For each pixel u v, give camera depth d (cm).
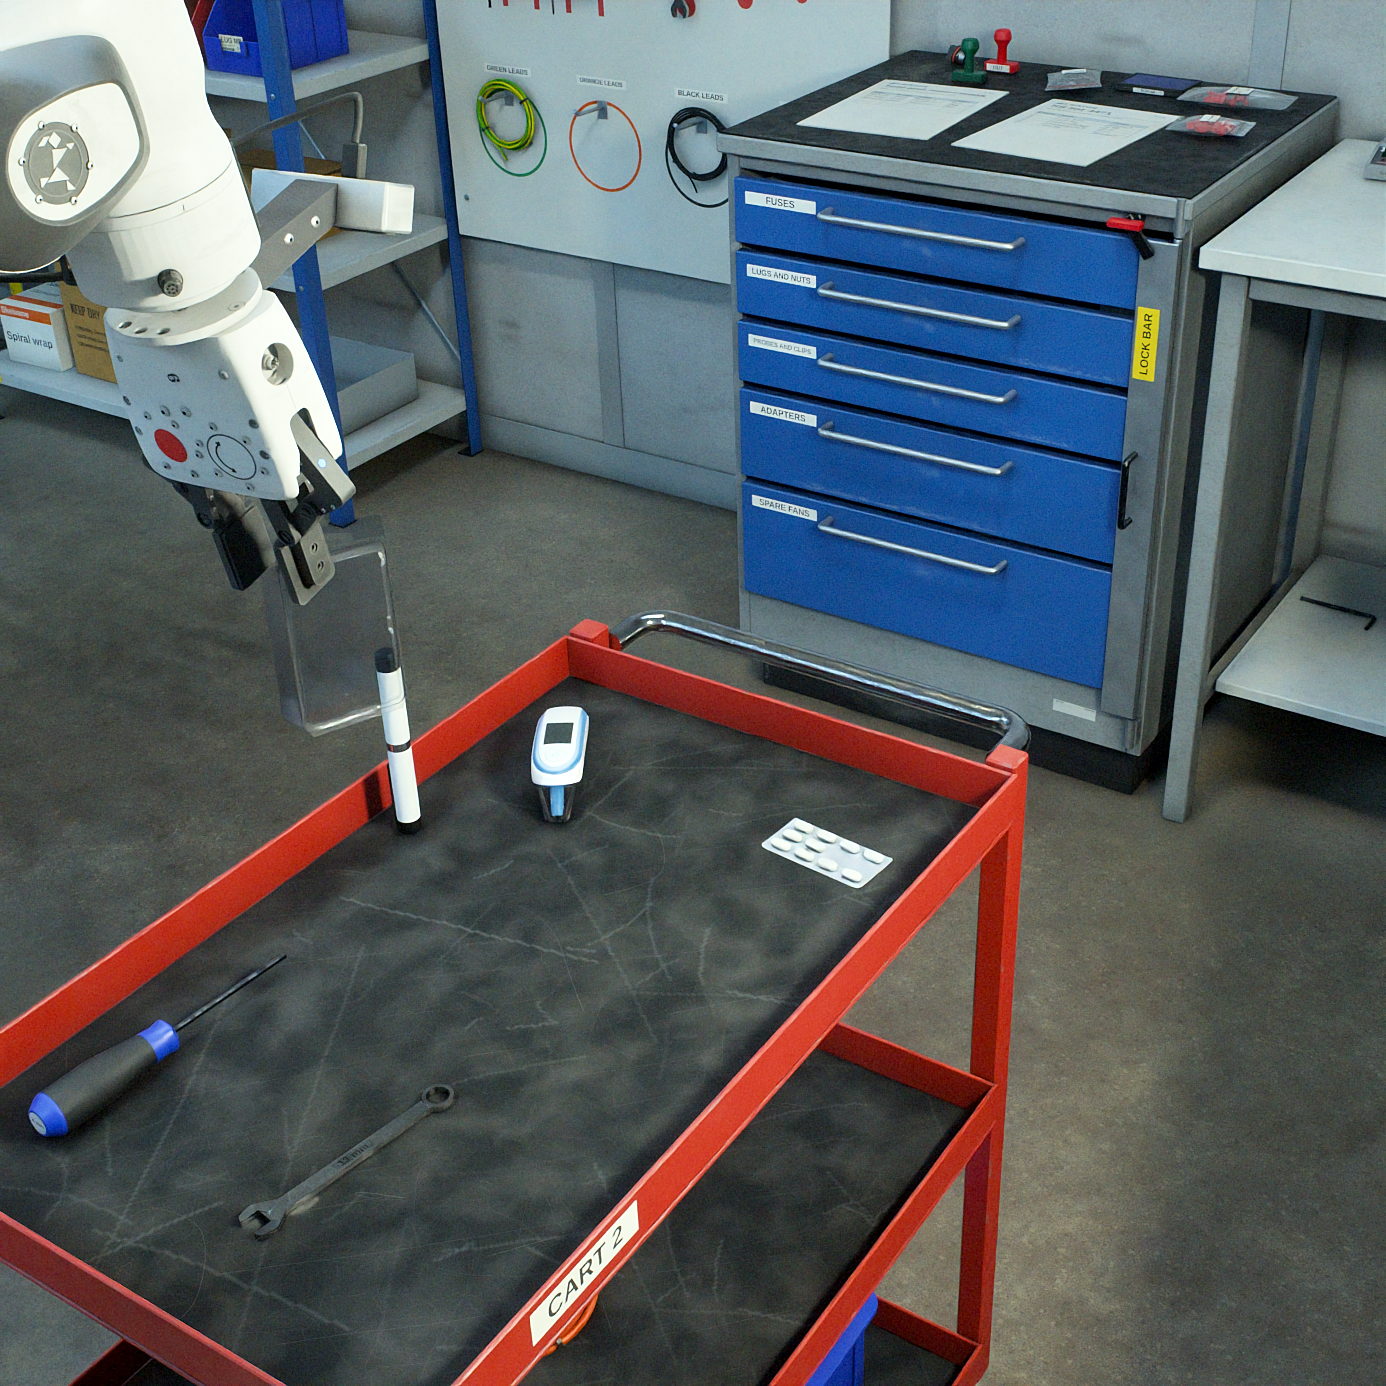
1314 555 312.0
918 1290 210.9
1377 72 279.2
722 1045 125.7
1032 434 267.6
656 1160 116.8
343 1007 130.1
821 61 323.8
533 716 162.5
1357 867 275.9
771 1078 121.2
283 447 92.5
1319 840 281.9
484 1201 114.3
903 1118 164.2
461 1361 104.1
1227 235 245.0
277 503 95.9
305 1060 125.6
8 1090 123.9
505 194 376.2
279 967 134.1
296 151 346.9
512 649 339.1
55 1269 107.7
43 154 75.3
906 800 149.8
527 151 368.2
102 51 77.7
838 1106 165.7
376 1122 120.4
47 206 76.1
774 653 164.5
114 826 294.4
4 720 323.0
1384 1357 201.3
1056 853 281.1
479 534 380.0
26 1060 125.4
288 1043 127.1
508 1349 101.4
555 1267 109.7
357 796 147.5
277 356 92.5
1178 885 273.5
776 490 298.2
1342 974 255.4
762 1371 141.6
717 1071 123.5
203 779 305.2
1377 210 252.3
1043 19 303.9
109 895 279.0
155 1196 115.4
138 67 80.4
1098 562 314.0
